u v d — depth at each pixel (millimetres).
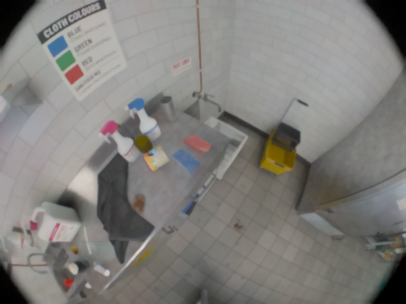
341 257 782
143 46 460
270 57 886
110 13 225
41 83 184
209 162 619
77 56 251
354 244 795
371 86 329
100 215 494
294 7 374
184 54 695
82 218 483
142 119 557
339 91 624
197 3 423
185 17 483
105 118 540
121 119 632
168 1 340
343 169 700
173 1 355
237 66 1192
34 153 257
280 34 648
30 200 258
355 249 743
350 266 628
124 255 414
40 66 146
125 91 553
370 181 351
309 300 595
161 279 976
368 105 441
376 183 293
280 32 633
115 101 538
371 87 334
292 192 1369
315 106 917
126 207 504
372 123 419
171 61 660
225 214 1319
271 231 1184
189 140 658
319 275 764
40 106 222
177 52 644
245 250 1115
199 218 1311
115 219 474
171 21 452
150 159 540
